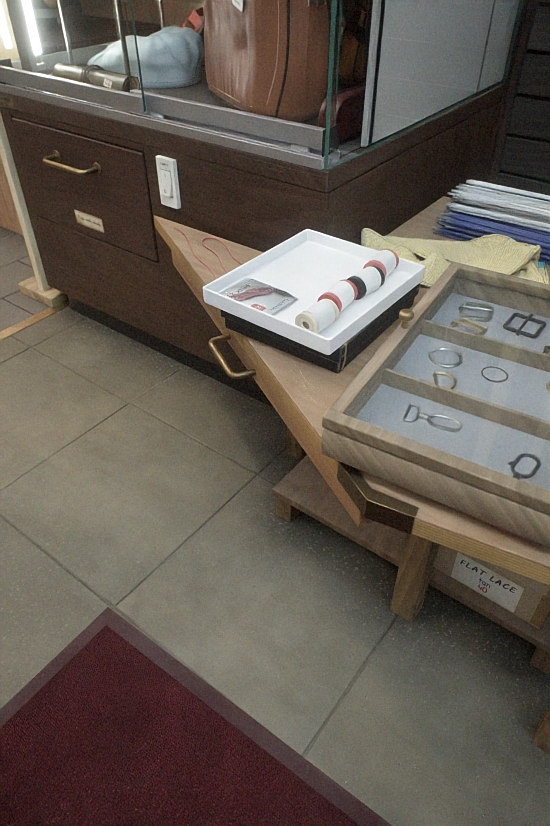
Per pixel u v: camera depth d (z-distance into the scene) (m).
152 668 0.800
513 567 0.519
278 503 0.984
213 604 0.878
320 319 0.670
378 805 0.683
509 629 0.788
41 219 1.326
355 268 0.810
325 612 0.868
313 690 0.782
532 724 0.749
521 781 0.700
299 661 0.812
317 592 0.893
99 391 1.261
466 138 1.156
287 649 0.825
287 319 0.712
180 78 1.167
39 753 0.721
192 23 1.369
